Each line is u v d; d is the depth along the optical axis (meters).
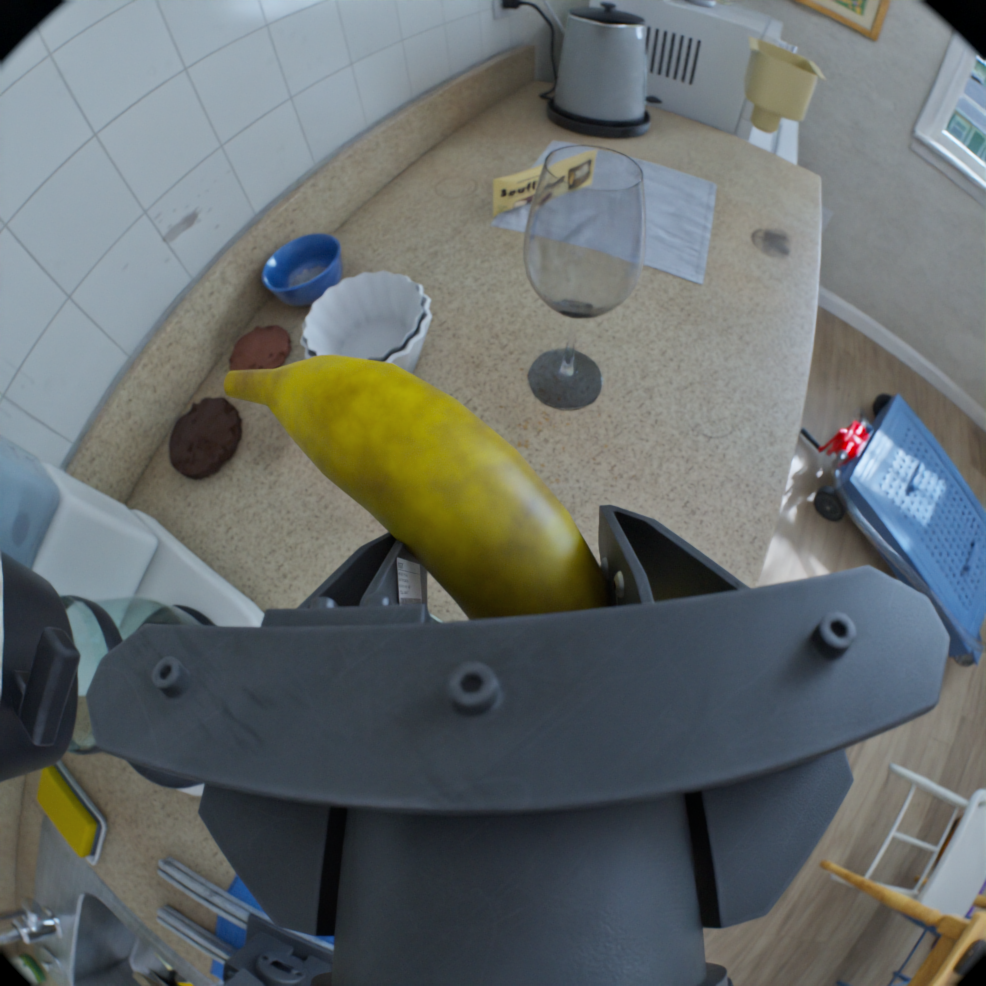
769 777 0.056
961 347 1.187
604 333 0.445
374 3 0.320
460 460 0.097
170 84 0.219
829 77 0.717
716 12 0.421
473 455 0.098
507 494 0.097
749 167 0.562
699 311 0.452
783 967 0.780
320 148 0.439
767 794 0.054
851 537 1.259
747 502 0.382
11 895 0.215
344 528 0.393
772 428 0.404
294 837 0.058
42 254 0.216
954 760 0.943
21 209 0.170
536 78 0.733
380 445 0.097
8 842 0.246
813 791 0.052
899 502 1.105
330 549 0.387
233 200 0.382
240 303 0.450
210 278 0.393
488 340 0.447
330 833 0.060
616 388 0.424
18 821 0.276
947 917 0.330
